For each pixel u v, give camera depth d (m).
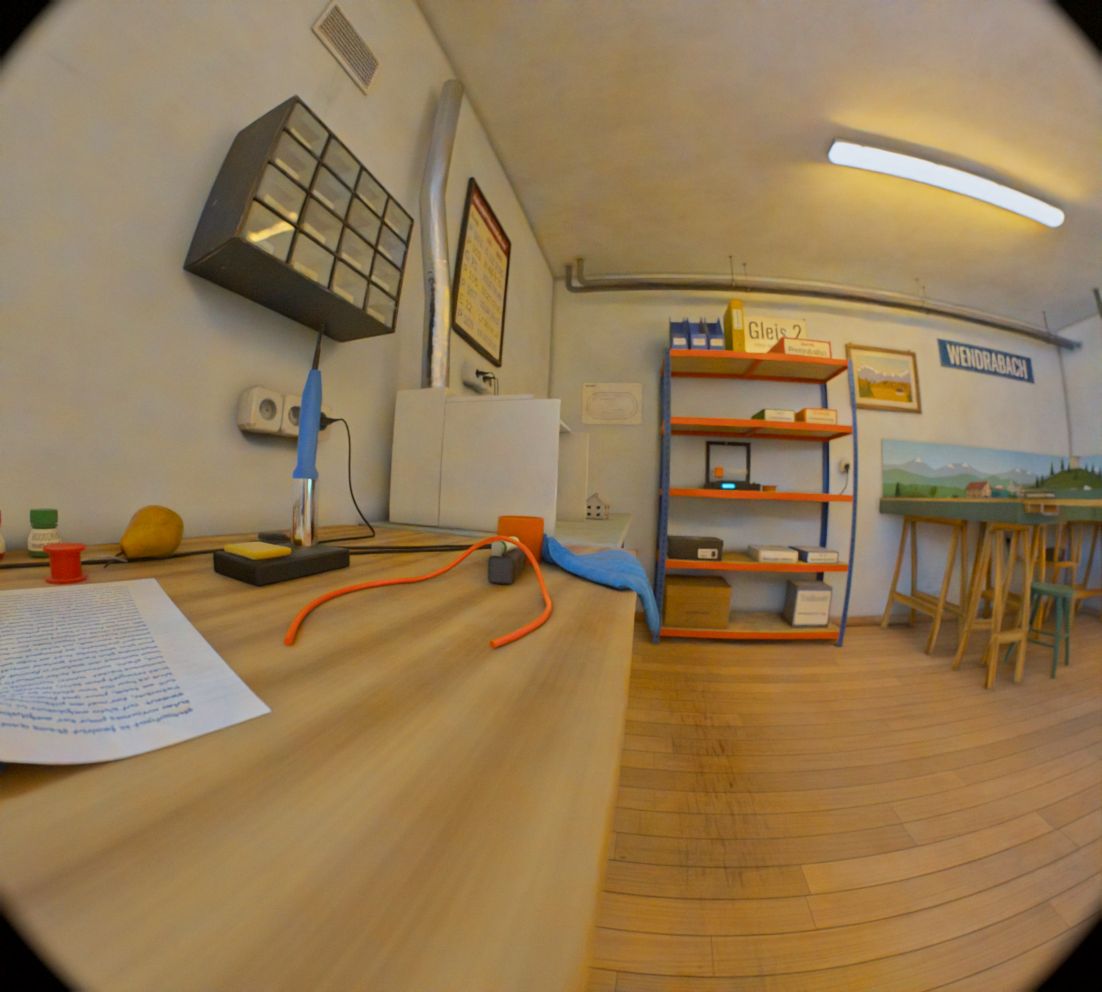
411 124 0.859
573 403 2.679
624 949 0.424
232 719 0.107
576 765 0.116
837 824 0.649
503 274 1.702
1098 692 0.612
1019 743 0.638
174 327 0.401
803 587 1.986
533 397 0.838
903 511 1.862
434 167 0.883
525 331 2.129
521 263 1.982
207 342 0.464
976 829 0.436
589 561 0.480
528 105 1.192
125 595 0.189
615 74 1.012
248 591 0.265
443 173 0.899
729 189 1.589
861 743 0.963
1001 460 1.867
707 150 1.353
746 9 0.633
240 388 0.542
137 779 0.061
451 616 0.274
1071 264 0.978
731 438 2.426
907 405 2.100
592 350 2.656
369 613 0.261
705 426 2.294
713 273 2.446
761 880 0.543
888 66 0.637
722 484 2.129
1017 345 1.801
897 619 2.079
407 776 0.103
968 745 0.752
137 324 0.341
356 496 0.876
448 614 0.278
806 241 1.865
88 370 0.283
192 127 0.314
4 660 0.067
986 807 0.483
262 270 0.445
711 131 1.234
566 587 0.384
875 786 0.742
